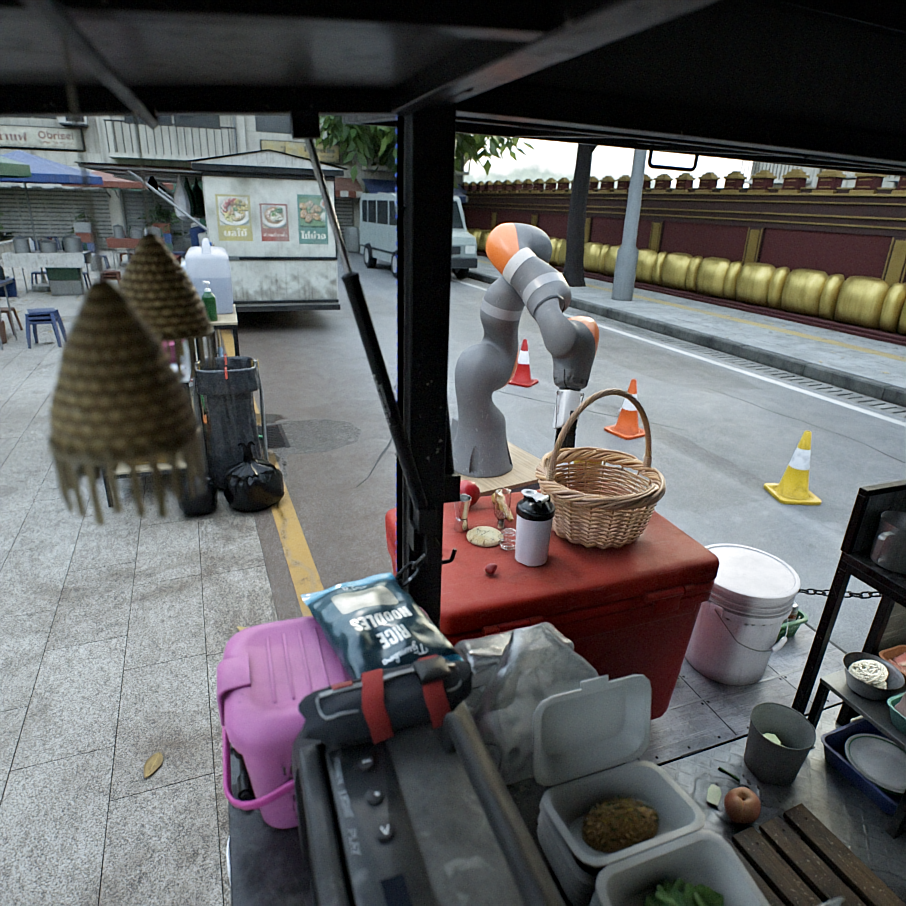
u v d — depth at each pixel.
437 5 0.356
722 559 1.886
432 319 0.870
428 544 0.969
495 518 1.595
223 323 3.680
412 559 1.008
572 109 0.833
